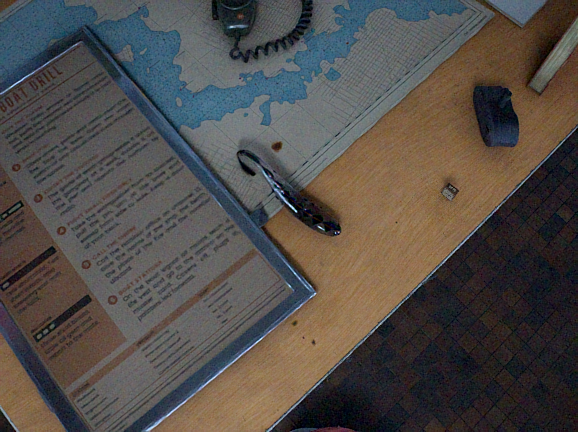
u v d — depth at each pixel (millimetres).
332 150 918
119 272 835
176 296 826
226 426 773
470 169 919
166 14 1002
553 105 968
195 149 912
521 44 1010
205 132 923
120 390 778
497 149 934
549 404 1757
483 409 1748
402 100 960
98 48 959
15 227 854
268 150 915
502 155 930
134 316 814
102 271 835
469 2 1030
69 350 794
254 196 888
